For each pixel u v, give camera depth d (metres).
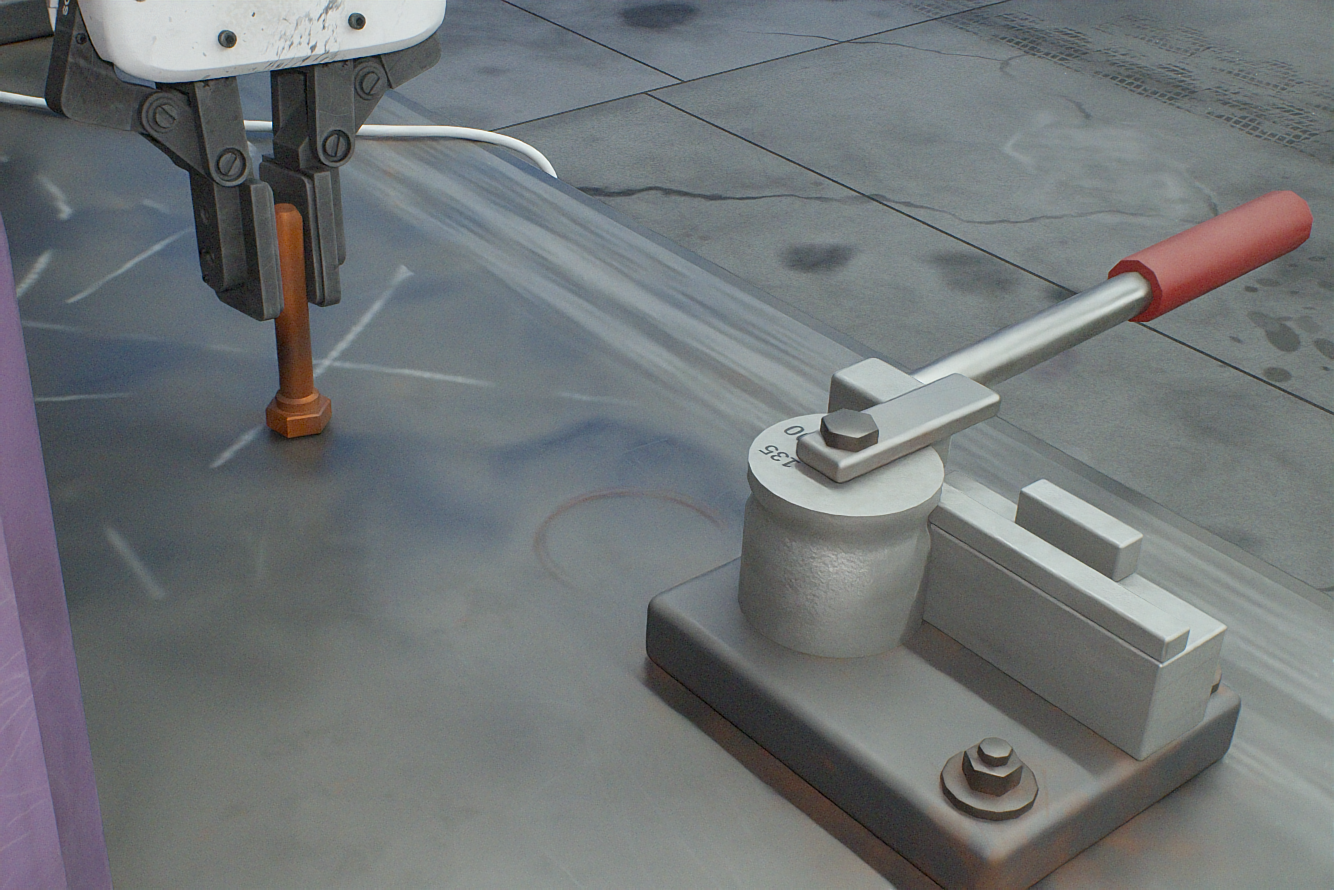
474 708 0.438
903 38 3.692
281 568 0.484
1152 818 0.414
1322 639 0.476
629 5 3.805
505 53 3.519
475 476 0.527
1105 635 0.396
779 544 0.421
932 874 0.391
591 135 3.173
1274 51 3.715
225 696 0.438
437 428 0.550
